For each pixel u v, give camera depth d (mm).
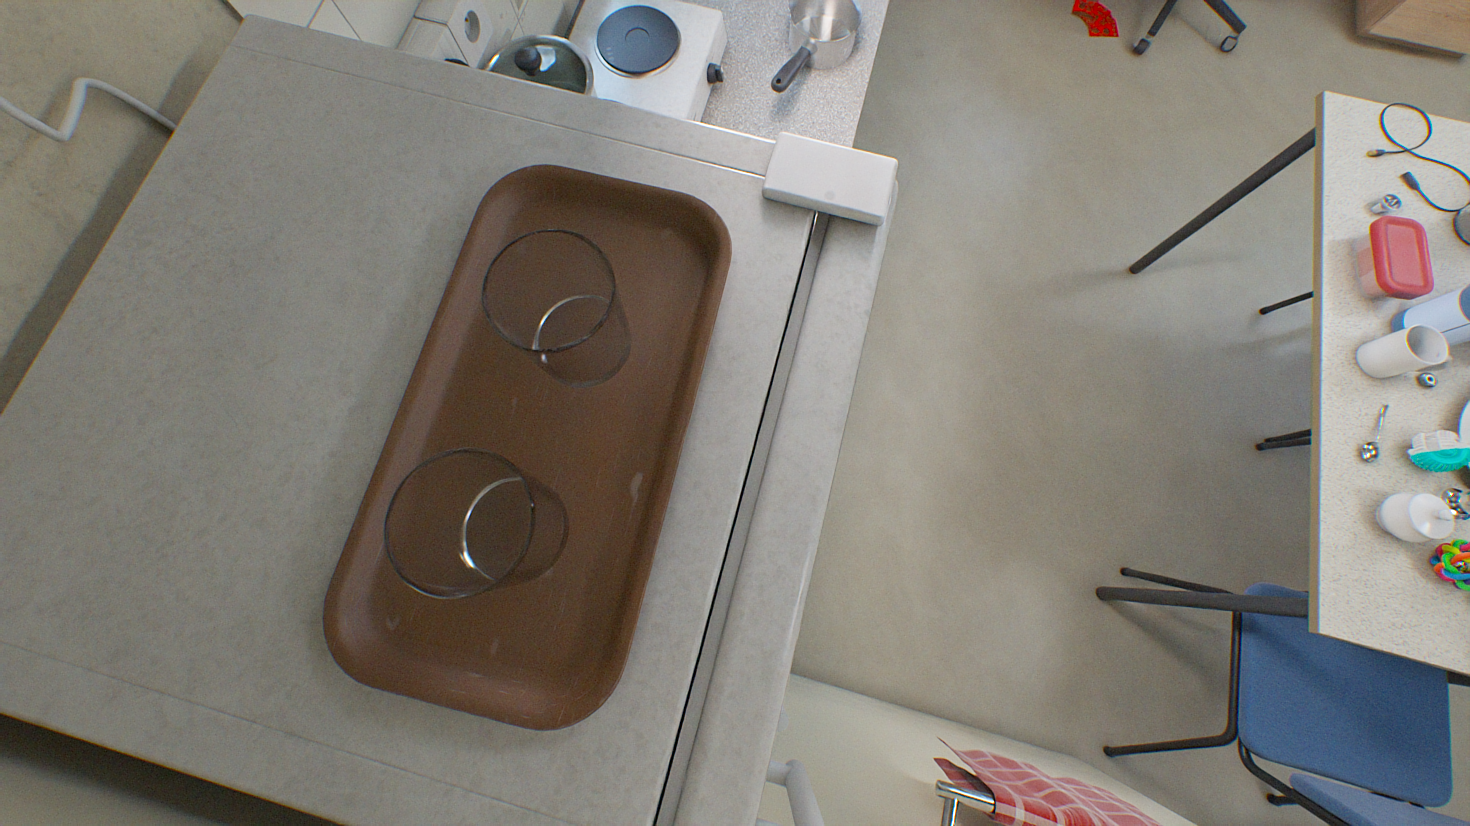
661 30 1092
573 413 431
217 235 469
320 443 427
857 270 472
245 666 388
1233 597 1304
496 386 436
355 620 385
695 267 463
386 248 468
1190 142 2221
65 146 477
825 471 431
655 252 466
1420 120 1355
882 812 779
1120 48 2332
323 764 374
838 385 447
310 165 487
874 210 468
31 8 438
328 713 382
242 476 420
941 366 1980
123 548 407
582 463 422
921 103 2253
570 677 385
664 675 390
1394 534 1084
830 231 484
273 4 604
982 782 821
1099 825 694
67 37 462
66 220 490
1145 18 2372
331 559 406
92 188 502
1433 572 1094
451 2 795
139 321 450
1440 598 1082
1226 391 1969
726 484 423
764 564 413
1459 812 1656
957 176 2172
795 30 1128
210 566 404
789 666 400
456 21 801
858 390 1955
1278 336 2022
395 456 406
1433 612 1076
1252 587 1380
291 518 413
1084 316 2033
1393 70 2319
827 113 1150
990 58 2312
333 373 441
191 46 548
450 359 436
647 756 377
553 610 396
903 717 1530
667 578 406
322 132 495
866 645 1751
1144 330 2022
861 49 1191
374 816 367
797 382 448
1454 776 1679
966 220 2125
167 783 420
